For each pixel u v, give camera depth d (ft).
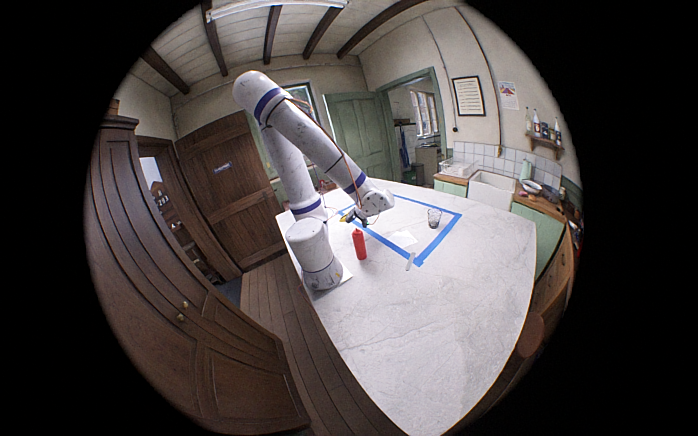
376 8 1.812
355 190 1.470
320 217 2.156
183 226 5.186
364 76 6.474
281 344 3.213
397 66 4.535
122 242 0.500
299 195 1.973
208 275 6.184
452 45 1.947
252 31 2.157
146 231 0.971
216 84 3.815
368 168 7.662
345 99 5.825
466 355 0.672
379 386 0.766
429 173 9.915
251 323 2.562
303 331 3.633
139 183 0.921
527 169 1.902
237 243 5.929
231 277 6.247
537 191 1.476
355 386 2.018
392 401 0.587
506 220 1.803
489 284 1.158
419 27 2.236
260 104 1.047
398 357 0.977
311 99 6.342
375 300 1.645
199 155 4.121
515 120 1.788
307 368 2.605
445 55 2.514
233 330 1.873
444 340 0.934
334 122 6.071
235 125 4.403
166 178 3.614
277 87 1.061
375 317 1.449
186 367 0.533
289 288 5.272
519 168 2.354
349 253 2.538
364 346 1.183
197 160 4.132
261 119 1.170
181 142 3.532
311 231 1.651
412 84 7.981
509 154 2.552
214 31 1.125
